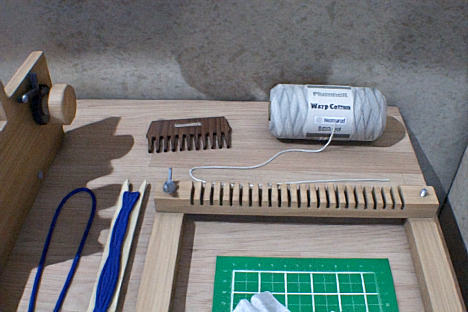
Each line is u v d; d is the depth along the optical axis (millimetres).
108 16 614
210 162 595
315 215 504
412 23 613
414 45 635
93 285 453
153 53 652
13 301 433
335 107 585
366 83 679
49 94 517
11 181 479
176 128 636
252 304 429
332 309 437
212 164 592
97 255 482
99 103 690
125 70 670
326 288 455
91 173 575
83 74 674
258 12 610
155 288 431
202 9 608
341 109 585
